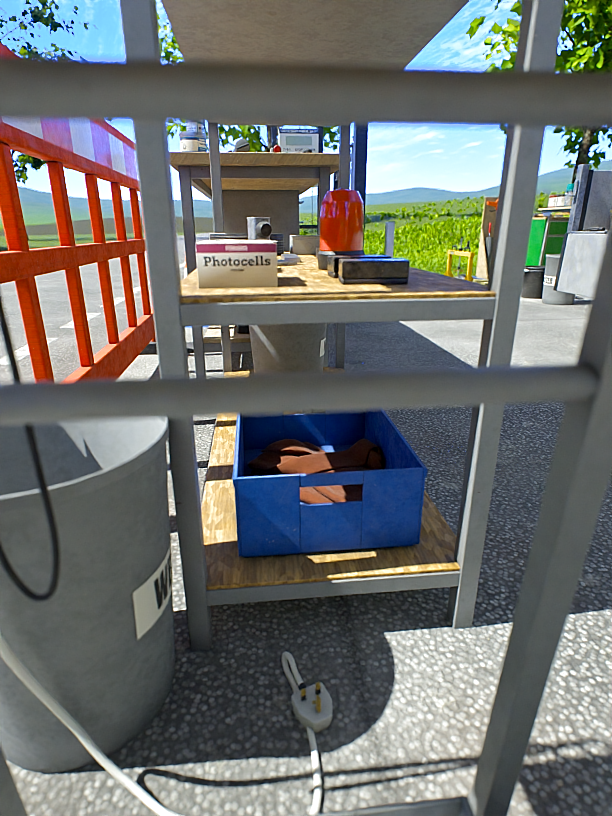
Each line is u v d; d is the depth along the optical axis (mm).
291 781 581
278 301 592
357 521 779
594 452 302
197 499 670
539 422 1643
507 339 634
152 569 583
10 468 685
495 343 634
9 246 1086
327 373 274
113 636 552
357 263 696
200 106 209
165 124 527
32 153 1183
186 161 1714
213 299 583
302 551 788
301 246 1492
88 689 554
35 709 542
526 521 1091
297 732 638
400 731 638
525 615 373
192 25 796
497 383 278
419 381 274
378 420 1026
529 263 5412
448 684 703
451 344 2742
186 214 1809
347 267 698
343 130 1573
